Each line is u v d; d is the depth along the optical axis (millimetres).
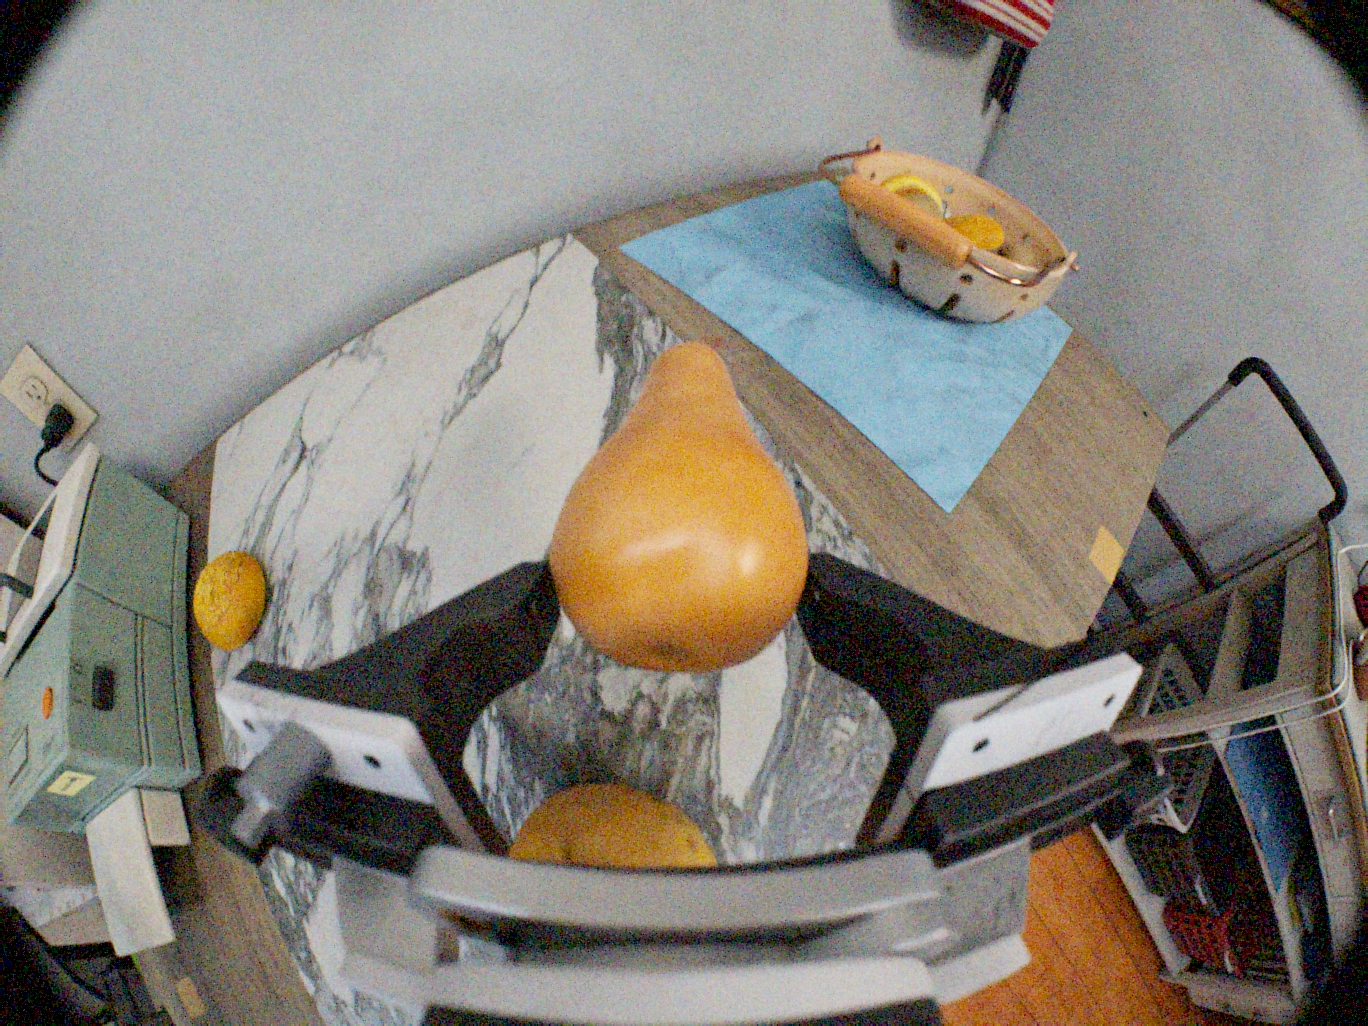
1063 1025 465
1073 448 295
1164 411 620
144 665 146
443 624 84
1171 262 465
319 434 293
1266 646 422
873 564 246
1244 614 471
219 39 89
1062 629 224
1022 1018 521
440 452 282
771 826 182
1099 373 349
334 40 156
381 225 309
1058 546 253
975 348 343
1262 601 466
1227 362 436
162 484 284
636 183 440
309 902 139
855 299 365
